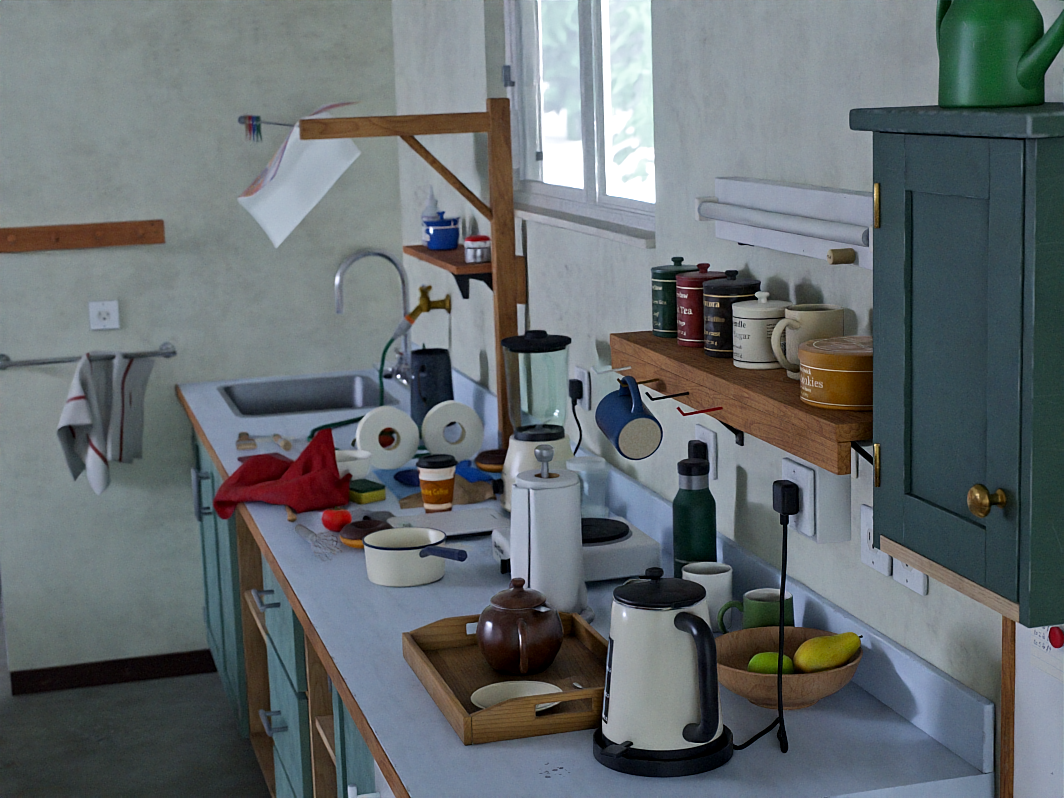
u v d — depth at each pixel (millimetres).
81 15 5179
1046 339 1732
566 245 3863
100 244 5274
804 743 2372
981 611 2258
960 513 1905
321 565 3328
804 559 2776
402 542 3286
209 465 4991
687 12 3068
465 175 4687
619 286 3539
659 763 2267
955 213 1865
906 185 1946
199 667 5563
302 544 3484
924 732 2396
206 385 5372
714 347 2678
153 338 5379
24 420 5317
